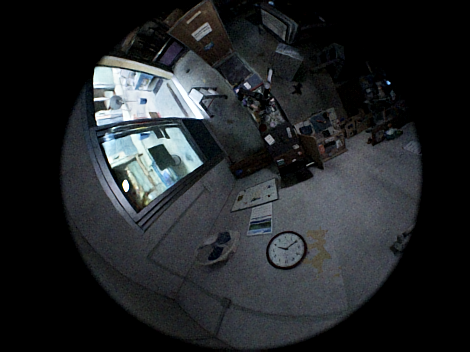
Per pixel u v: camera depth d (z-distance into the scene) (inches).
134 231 17.63
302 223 24.07
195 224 41.00
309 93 54.83
